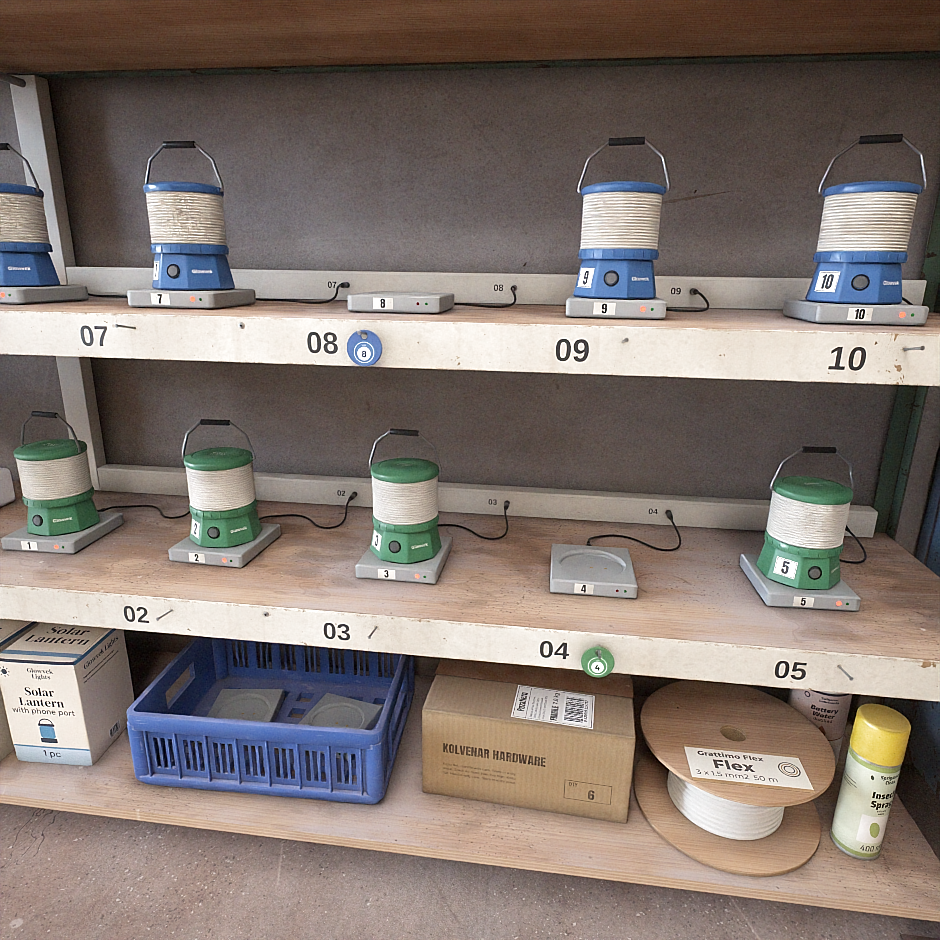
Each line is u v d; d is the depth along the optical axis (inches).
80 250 44.66
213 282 32.62
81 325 29.20
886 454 41.16
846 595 32.39
